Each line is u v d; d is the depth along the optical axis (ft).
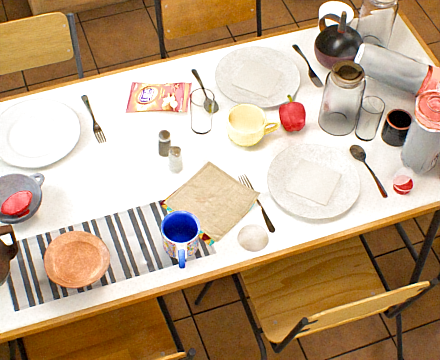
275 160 7.123
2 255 6.145
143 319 7.260
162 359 5.776
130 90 7.631
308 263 7.676
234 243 6.679
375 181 7.070
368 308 6.454
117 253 6.573
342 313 6.264
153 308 7.330
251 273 7.587
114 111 7.470
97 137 7.280
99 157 7.148
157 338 7.155
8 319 6.181
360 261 7.710
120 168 7.085
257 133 7.079
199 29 8.540
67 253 6.385
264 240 6.619
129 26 11.616
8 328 6.136
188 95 7.464
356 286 7.547
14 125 7.299
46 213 6.776
